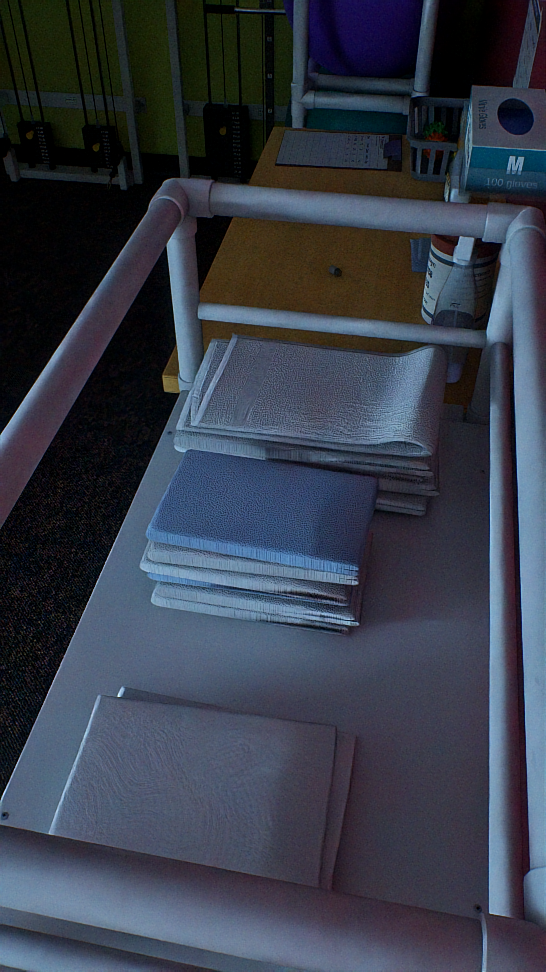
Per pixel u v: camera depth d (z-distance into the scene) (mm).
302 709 902
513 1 2156
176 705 827
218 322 1539
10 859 464
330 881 718
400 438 1016
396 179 1984
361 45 2257
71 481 2537
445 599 1011
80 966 593
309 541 906
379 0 2153
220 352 1173
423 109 2265
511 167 1127
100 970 591
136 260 956
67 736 880
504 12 2386
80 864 462
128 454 2626
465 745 871
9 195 3973
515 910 619
